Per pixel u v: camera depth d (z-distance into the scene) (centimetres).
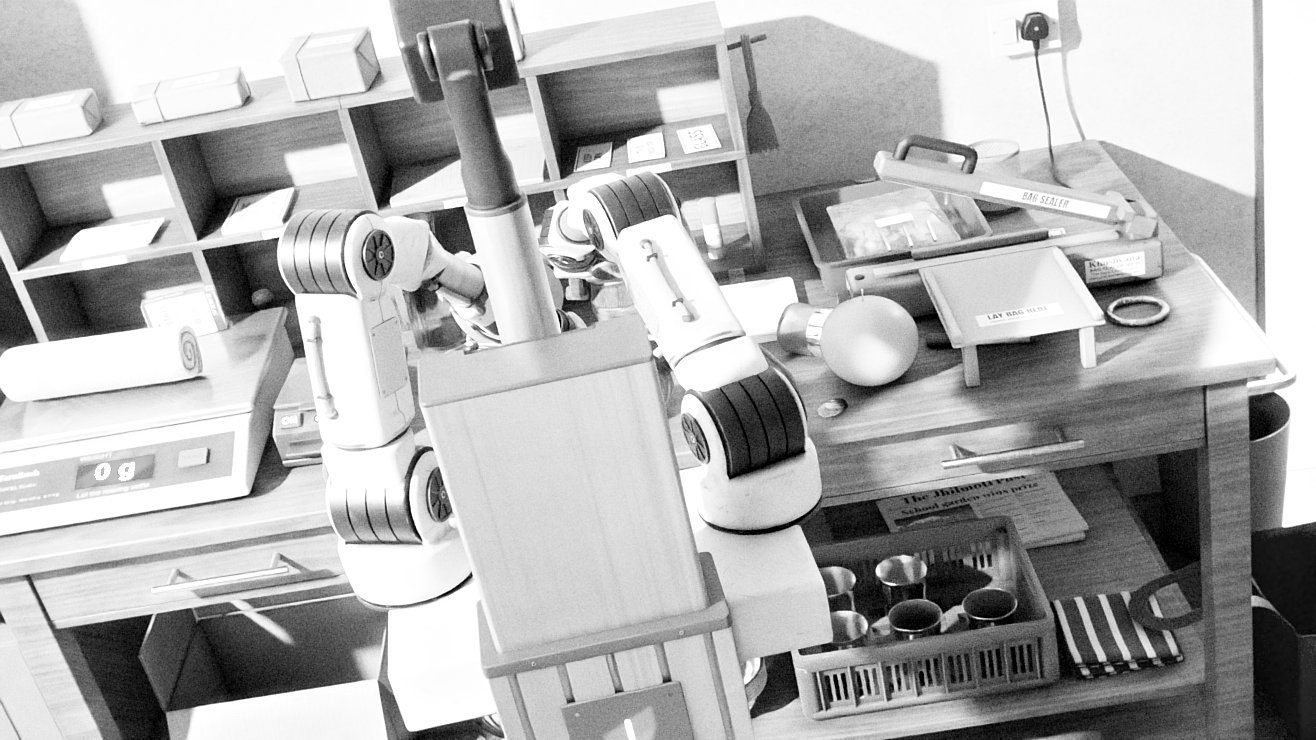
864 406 204.7
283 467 215.9
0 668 265.1
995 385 203.8
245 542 210.1
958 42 259.8
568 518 143.3
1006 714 235.1
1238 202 275.3
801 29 257.8
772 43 258.7
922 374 209.2
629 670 150.3
